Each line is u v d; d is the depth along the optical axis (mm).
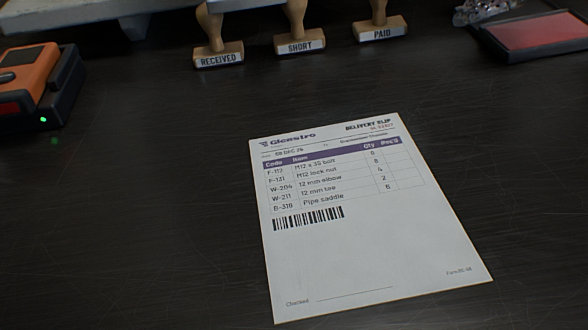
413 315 335
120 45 725
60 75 581
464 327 324
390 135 484
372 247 382
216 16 599
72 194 478
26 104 530
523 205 397
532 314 325
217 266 388
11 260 421
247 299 362
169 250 407
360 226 399
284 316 345
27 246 432
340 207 418
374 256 375
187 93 596
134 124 559
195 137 525
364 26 634
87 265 406
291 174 458
